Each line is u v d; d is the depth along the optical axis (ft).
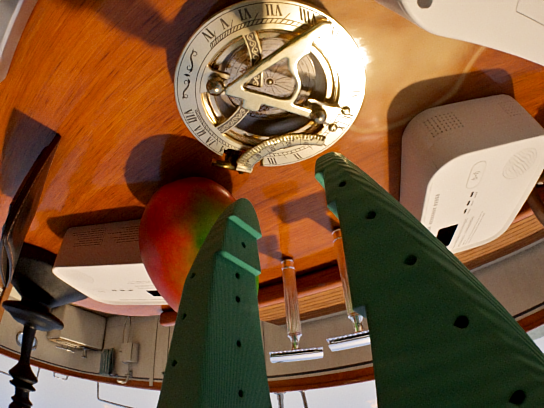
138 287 0.657
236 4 0.232
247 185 0.554
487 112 0.377
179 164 0.489
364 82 0.319
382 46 0.337
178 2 0.266
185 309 0.172
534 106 0.412
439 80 0.381
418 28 0.312
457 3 0.182
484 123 0.367
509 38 0.202
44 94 0.319
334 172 0.167
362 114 0.435
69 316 8.226
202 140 0.372
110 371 7.793
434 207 0.466
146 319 8.355
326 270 0.895
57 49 0.270
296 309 0.726
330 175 0.167
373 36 0.325
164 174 0.505
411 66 0.363
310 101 0.338
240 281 0.199
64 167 0.449
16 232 0.305
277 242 0.749
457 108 0.403
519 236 3.350
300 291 0.907
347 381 4.487
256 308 0.198
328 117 0.360
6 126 0.338
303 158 0.419
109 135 0.412
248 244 0.221
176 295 0.398
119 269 0.566
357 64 0.298
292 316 0.711
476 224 0.540
